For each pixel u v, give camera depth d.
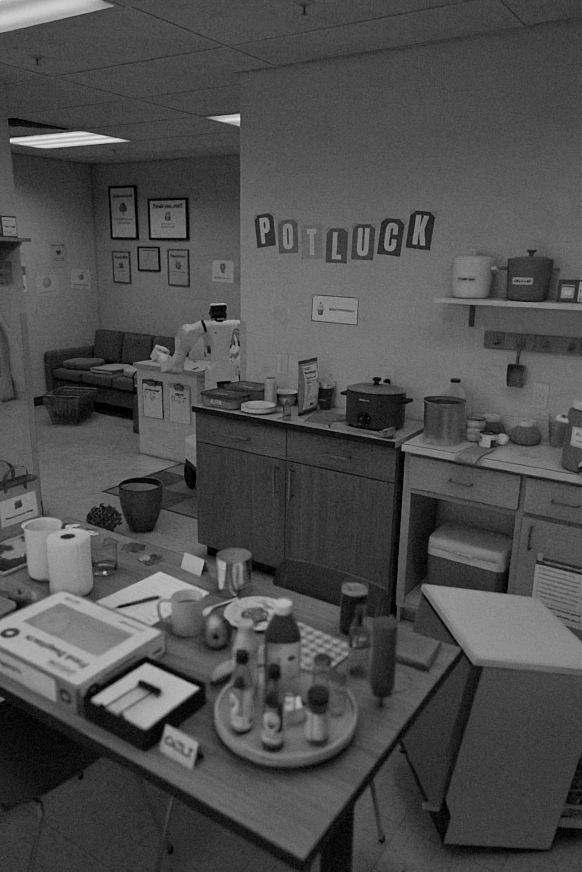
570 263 2.906
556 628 2.118
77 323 7.890
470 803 1.962
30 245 7.232
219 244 6.948
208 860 2.000
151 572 2.124
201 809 1.257
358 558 3.310
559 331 2.985
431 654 1.686
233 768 1.332
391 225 3.305
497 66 2.906
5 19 2.839
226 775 1.314
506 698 1.885
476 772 1.937
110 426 6.790
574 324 2.946
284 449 3.419
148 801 1.912
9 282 4.057
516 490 2.801
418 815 2.170
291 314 3.727
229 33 2.947
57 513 4.550
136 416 6.497
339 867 1.584
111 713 1.406
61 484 5.106
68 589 1.940
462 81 2.994
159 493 4.220
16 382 4.080
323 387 3.599
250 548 3.686
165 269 7.417
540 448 2.981
